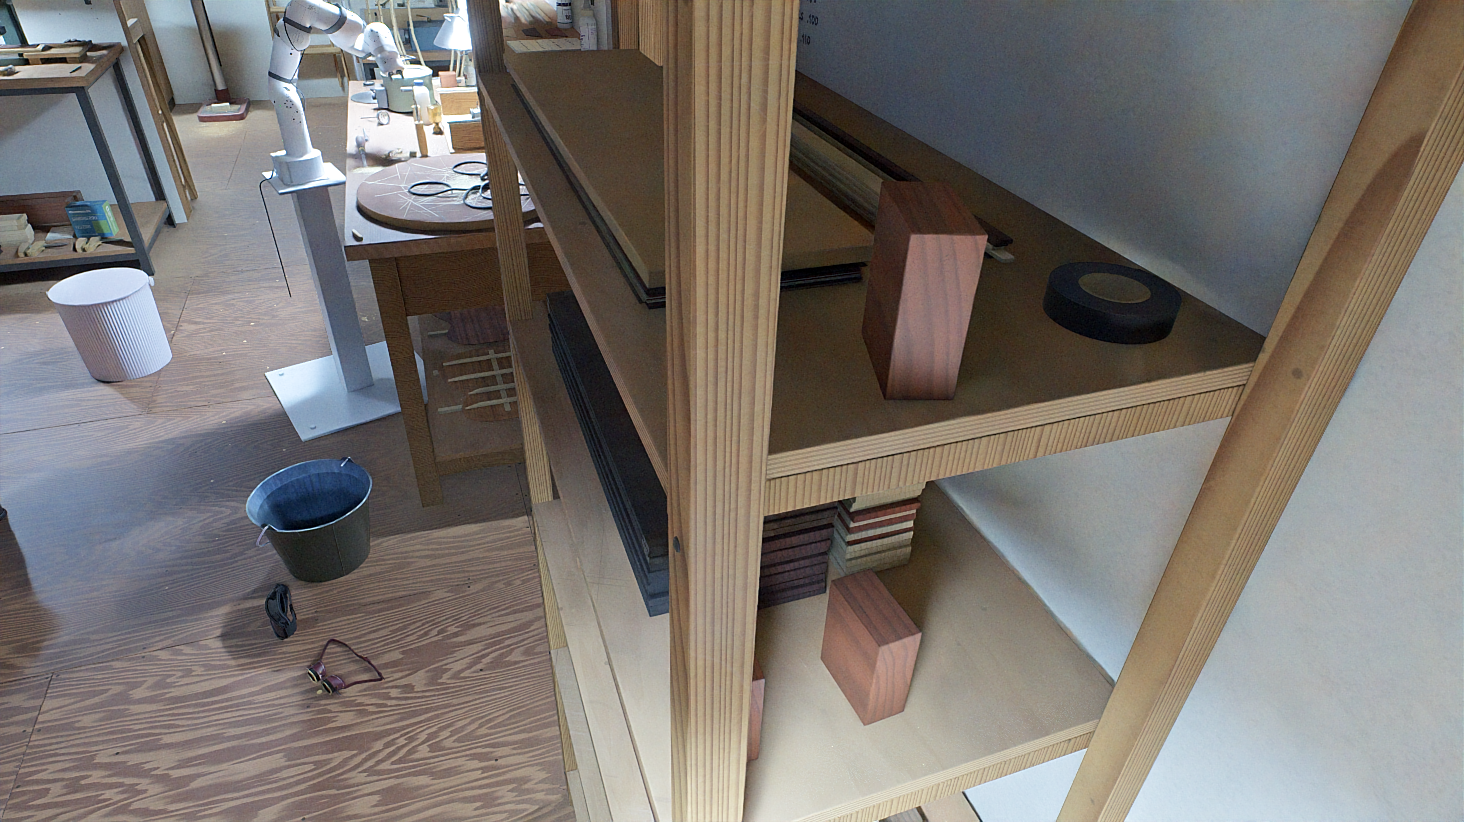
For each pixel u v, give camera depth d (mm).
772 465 423
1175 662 613
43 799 1884
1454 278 445
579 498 911
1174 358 513
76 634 2263
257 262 4187
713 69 271
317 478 2546
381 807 1897
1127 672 660
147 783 1923
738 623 422
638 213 589
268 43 6406
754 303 324
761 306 326
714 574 397
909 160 811
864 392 468
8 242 3895
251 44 6373
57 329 3581
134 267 4092
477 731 2064
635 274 549
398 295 2331
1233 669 621
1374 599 513
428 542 2601
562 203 688
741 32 268
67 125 4165
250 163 5375
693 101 275
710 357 330
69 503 2688
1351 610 528
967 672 738
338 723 2069
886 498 785
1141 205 631
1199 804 674
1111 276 561
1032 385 481
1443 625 478
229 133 5865
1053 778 854
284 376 3320
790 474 431
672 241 325
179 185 4533
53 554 2502
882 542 821
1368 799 538
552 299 1099
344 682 2128
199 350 3482
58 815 1855
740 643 431
